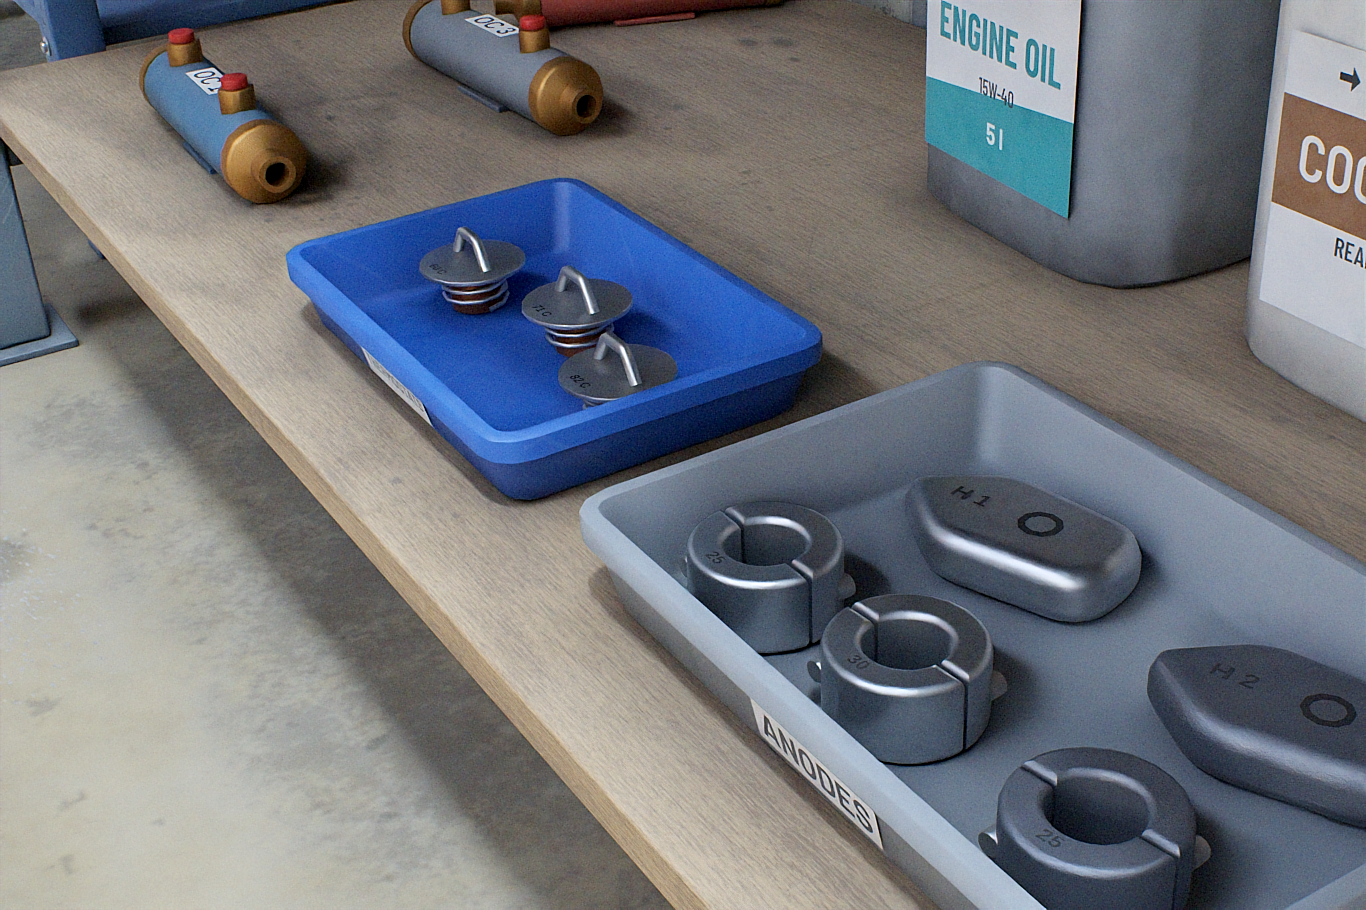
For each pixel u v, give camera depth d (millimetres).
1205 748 601
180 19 1500
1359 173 772
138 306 1452
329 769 950
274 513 1172
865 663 618
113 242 1052
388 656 1034
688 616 632
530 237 996
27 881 887
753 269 983
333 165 1143
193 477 1216
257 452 1241
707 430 816
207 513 1175
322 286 890
